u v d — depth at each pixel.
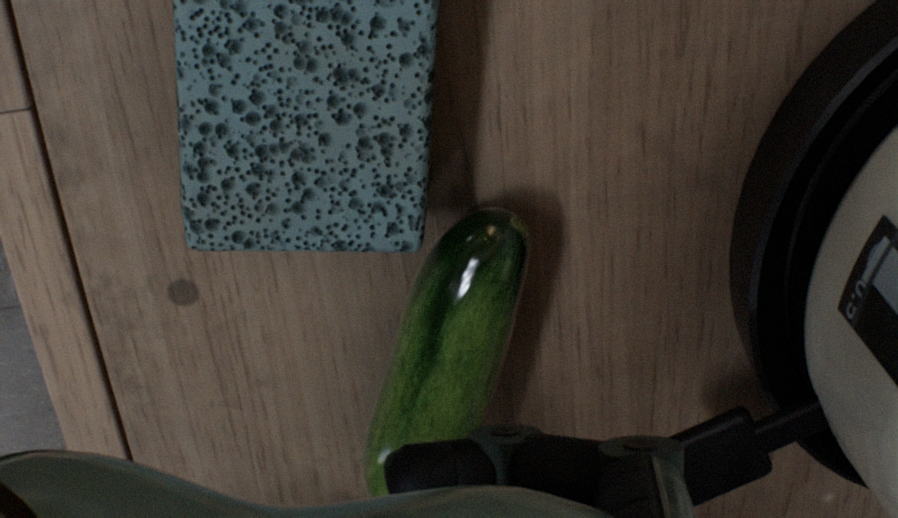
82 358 0.350
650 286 0.351
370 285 0.343
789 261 0.333
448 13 0.303
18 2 0.291
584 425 0.376
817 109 0.304
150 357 0.349
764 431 0.330
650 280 0.350
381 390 0.342
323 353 0.353
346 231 0.303
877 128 0.298
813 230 0.313
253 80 0.280
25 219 0.324
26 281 0.334
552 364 0.362
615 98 0.319
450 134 0.321
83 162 0.315
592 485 0.194
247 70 0.279
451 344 0.320
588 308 0.353
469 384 0.326
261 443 0.369
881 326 0.278
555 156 0.326
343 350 0.353
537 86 0.315
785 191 0.311
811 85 0.311
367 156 0.293
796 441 0.358
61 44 0.298
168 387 0.355
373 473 0.347
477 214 0.317
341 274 0.340
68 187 0.319
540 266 0.344
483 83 0.314
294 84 0.282
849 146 0.306
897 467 0.276
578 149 0.326
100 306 0.339
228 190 0.294
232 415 0.362
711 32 0.311
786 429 0.331
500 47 0.309
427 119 0.290
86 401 0.358
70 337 0.345
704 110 0.323
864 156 0.298
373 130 0.290
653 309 0.355
